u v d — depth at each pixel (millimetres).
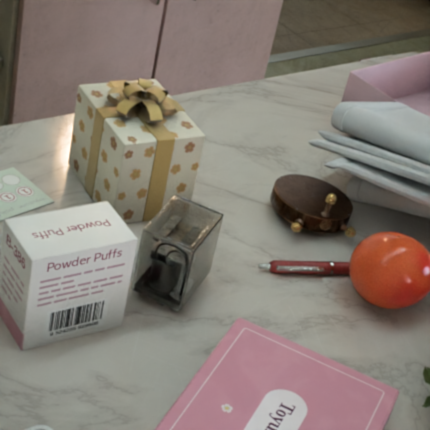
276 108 1020
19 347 677
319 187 880
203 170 900
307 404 652
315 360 687
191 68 2395
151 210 816
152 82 851
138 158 778
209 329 731
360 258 767
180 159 800
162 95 797
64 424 632
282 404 647
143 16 2218
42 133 897
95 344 695
